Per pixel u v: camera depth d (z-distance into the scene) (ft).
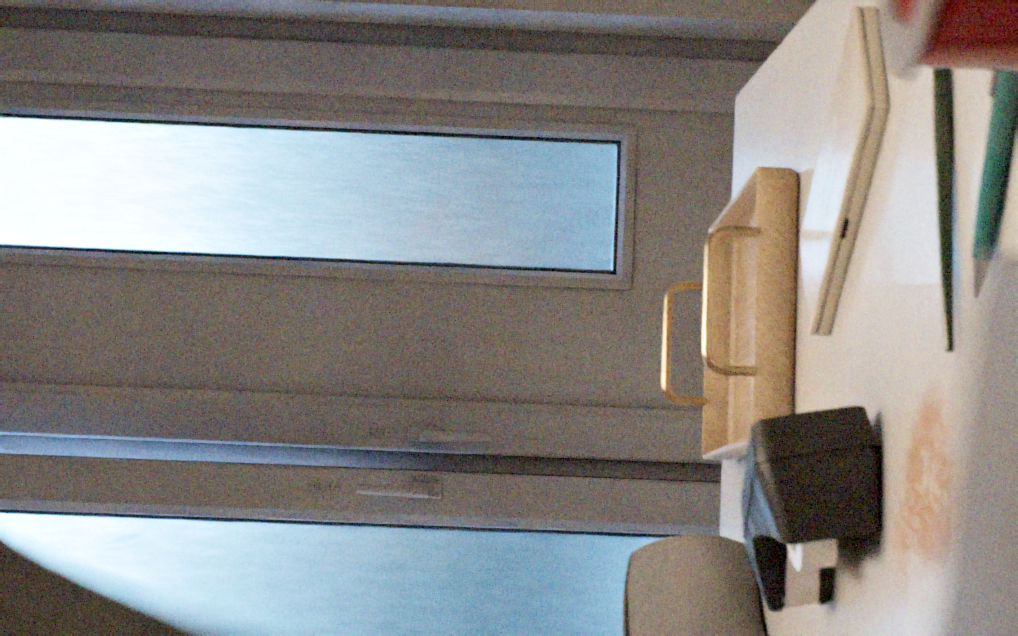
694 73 13.074
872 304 3.480
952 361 2.877
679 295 13.080
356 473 12.701
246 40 13.023
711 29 12.849
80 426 12.889
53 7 13.042
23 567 0.165
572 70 13.058
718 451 4.818
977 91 2.797
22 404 12.888
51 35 12.996
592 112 13.121
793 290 4.305
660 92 13.063
